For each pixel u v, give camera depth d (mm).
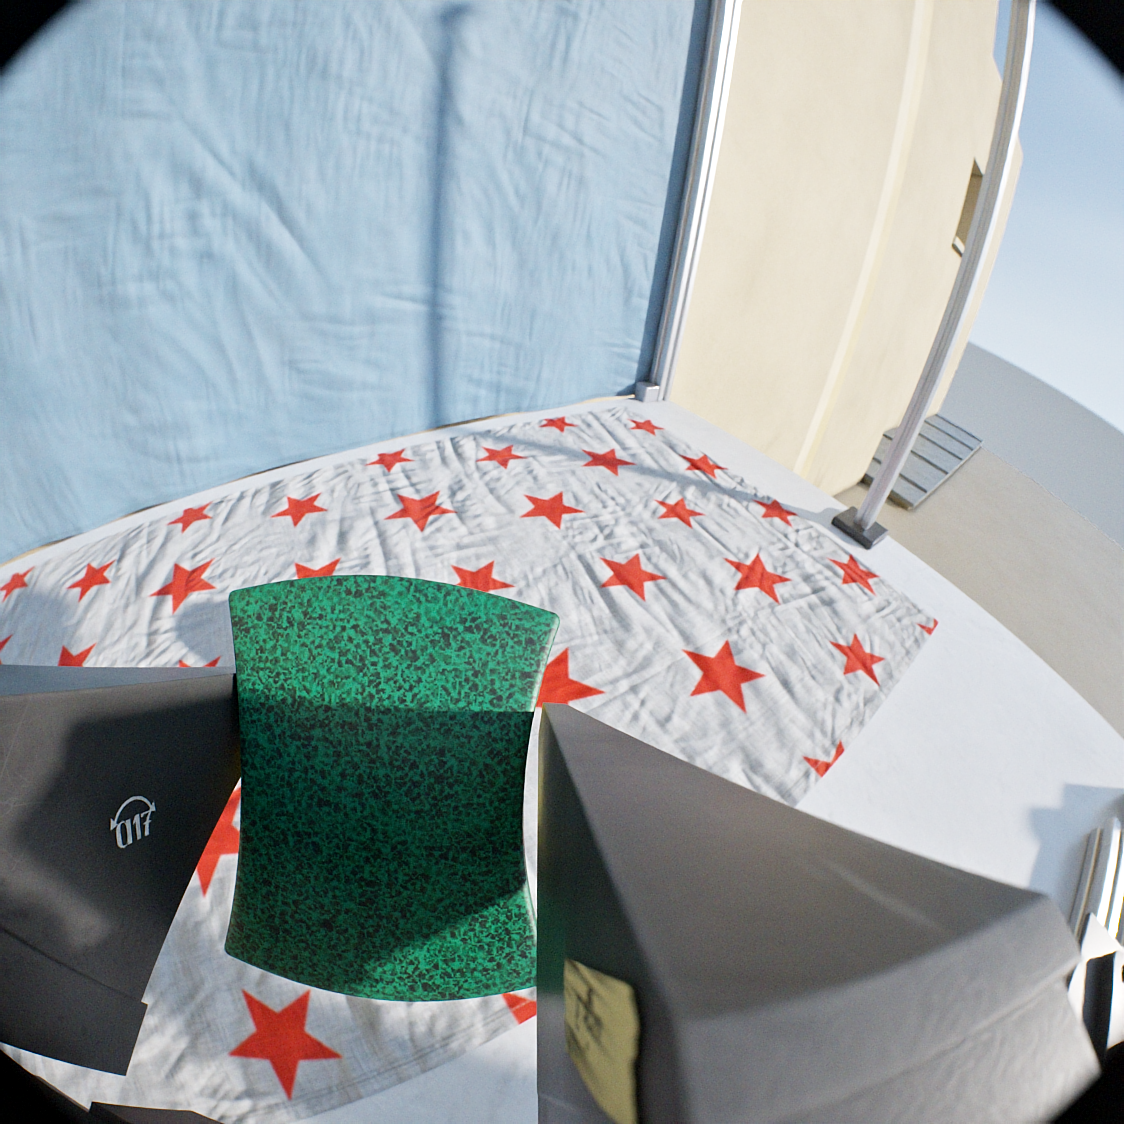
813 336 1194
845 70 619
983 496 2559
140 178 229
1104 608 1712
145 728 52
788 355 1175
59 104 134
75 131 161
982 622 404
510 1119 118
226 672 79
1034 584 1788
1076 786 241
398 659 85
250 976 147
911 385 2847
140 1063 90
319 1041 132
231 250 328
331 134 305
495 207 453
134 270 276
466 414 615
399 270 438
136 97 177
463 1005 159
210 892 174
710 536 464
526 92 370
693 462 588
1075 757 264
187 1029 115
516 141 408
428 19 263
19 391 254
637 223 558
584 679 319
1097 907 138
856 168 849
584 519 464
